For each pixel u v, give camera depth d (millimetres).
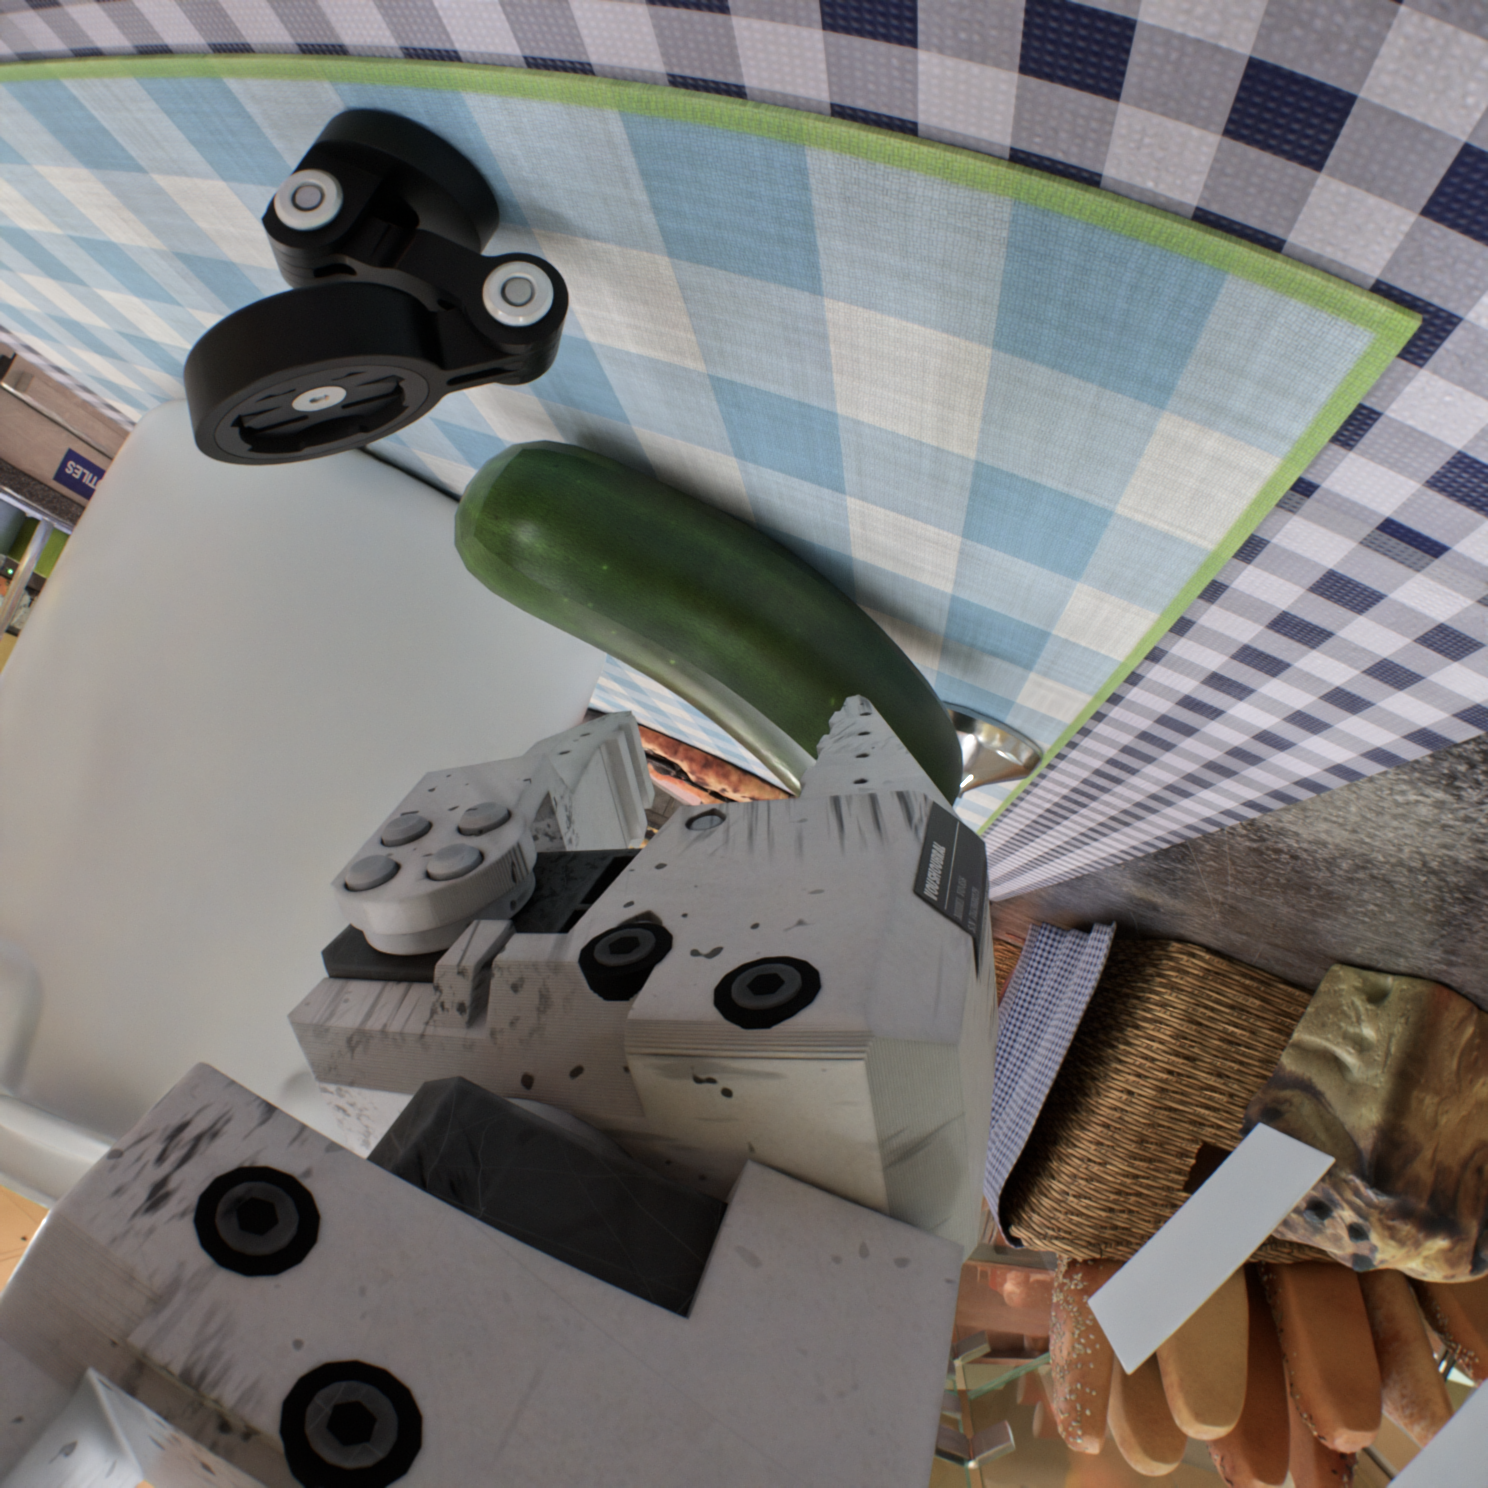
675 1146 75
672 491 213
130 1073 262
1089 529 157
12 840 265
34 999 253
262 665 281
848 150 96
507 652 329
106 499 300
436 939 95
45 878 261
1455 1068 375
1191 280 91
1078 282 100
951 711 303
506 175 125
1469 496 99
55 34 118
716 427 184
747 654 214
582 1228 65
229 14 105
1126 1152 579
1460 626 125
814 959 75
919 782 118
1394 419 95
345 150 119
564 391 196
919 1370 59
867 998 69
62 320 292
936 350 127
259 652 281
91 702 272
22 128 153
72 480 1450
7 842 265
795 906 83
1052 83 76
